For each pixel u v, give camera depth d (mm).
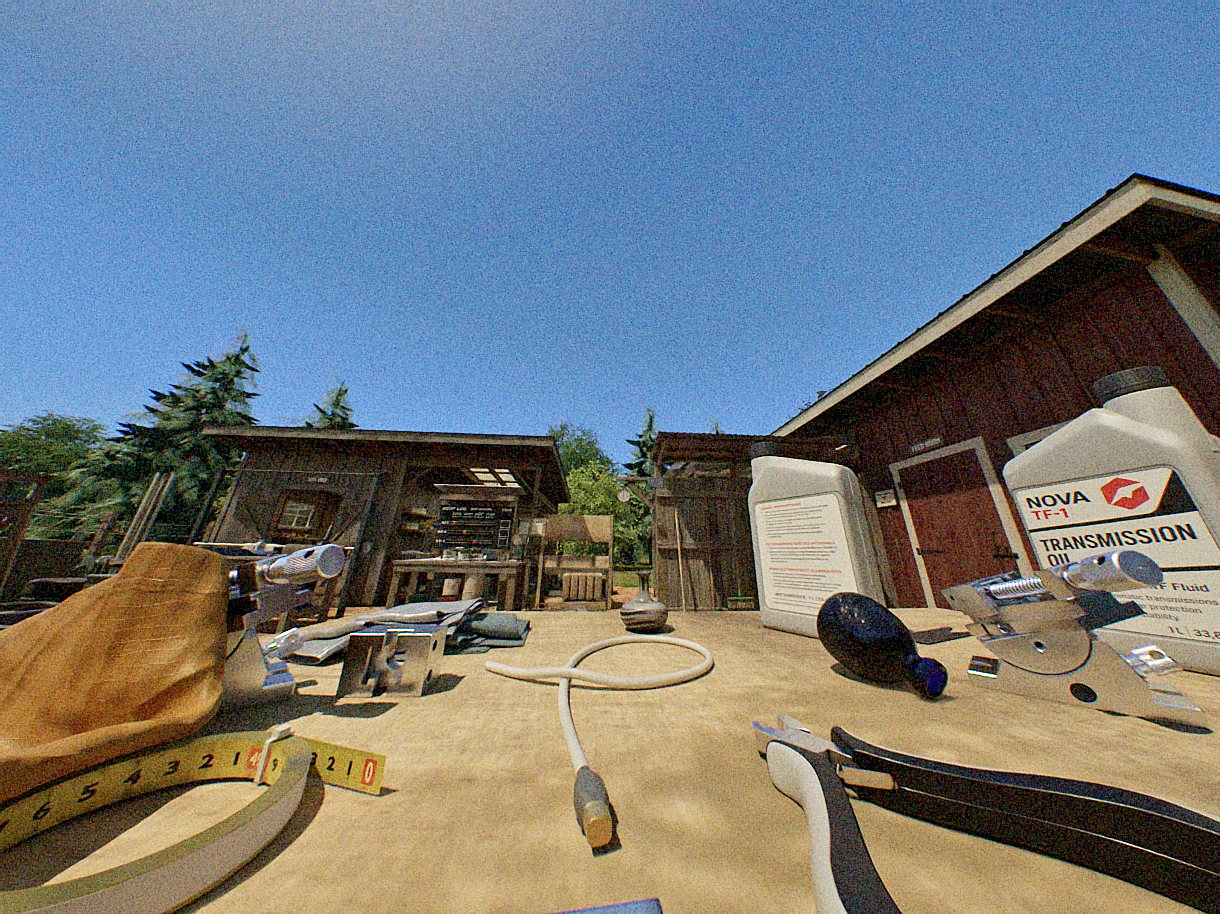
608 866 96
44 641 147
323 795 120
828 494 381
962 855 96
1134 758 139
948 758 146
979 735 165
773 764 130
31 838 90
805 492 405
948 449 3412
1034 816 98
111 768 106
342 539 5625
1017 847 99
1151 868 82
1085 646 195
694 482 4093
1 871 80
